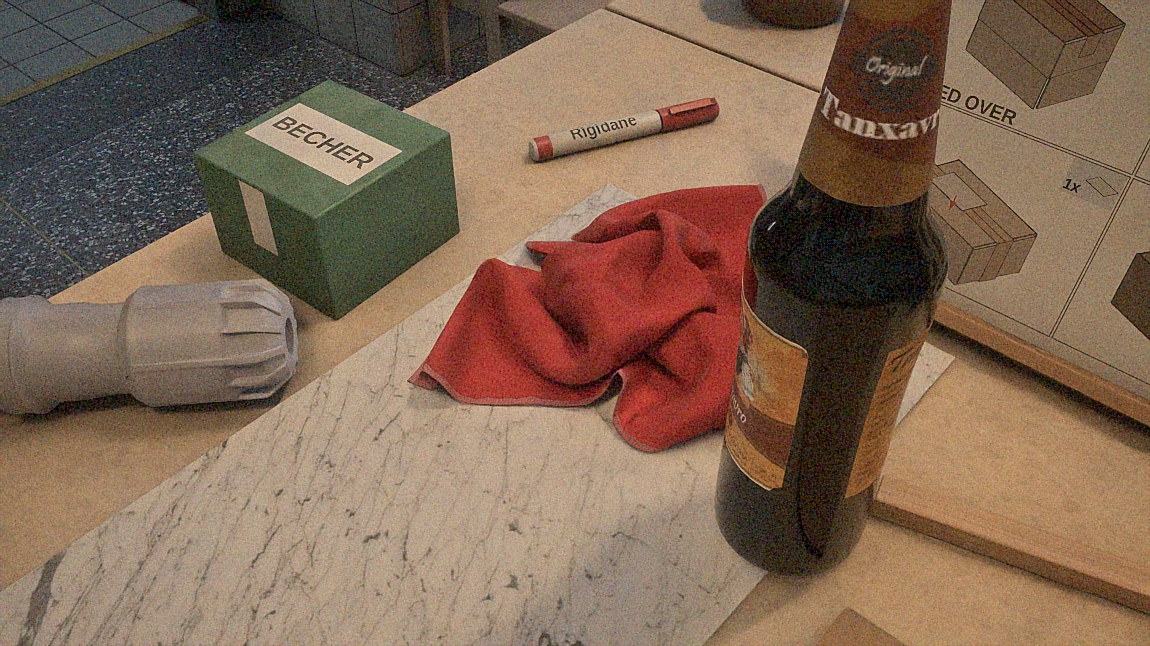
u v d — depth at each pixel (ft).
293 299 1.877
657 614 1.383
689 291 1.648
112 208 6.537
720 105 2.366
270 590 1.414
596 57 2.538
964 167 1.746
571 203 2.088
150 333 1.554
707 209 1.931
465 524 1.495
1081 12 1.612
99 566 1.443
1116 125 1.599
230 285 1.621
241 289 1.620
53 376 1.570
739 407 1.280
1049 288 1.684
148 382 1.569
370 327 1.820
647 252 1.750
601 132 2.210
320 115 1.911
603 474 1.562
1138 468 1.570
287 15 8.355
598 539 1.474
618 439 1.613
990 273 1.738
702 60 2.524
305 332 1.812
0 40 8.285
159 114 7.381
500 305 1.743
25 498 1.543
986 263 1.741
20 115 7.401
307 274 1.801
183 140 7.120
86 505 1.533
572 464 1.577
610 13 2.715
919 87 0.951
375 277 1.866
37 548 1.476
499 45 7.131
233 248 1.936
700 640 1.354
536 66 2.507
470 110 2.357
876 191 1.011
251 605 1.397
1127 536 1.477
